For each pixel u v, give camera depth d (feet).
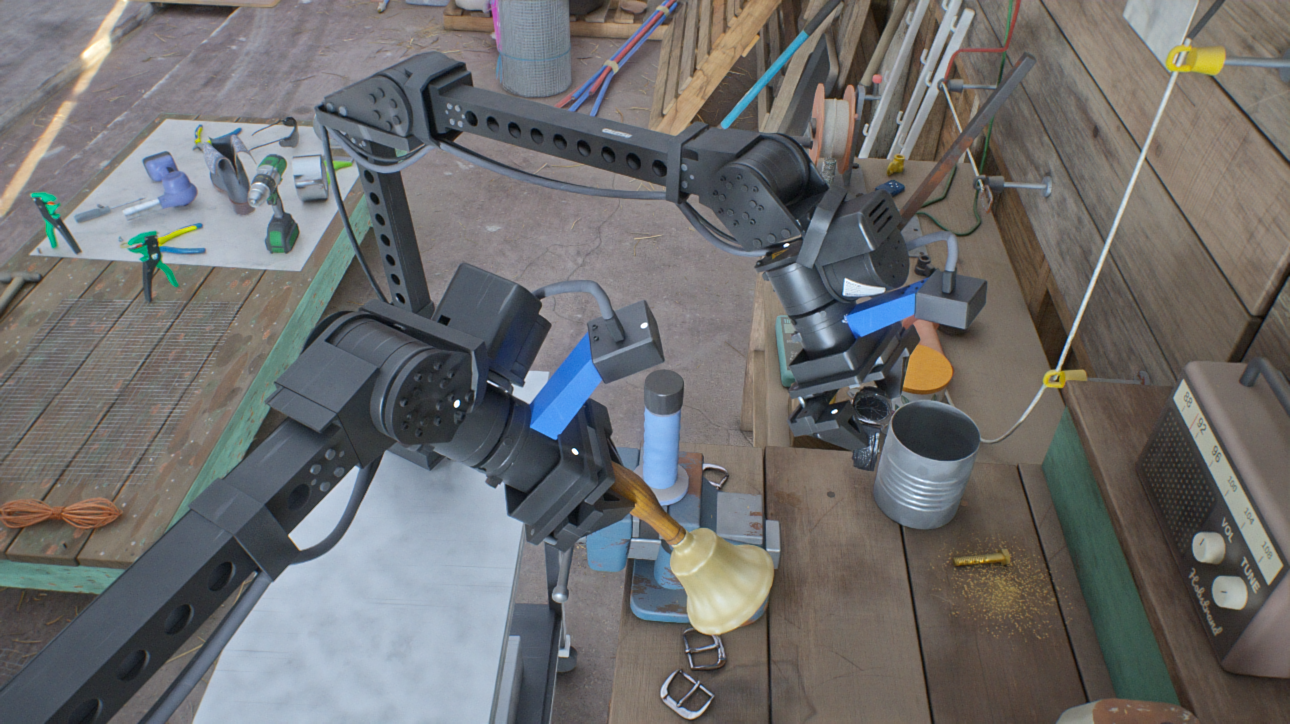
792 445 4.472
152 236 7.625
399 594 3.798
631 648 3.263
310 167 8.811
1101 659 3.256
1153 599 2.874
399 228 3.625
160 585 1.499
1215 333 3.404
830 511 3.741
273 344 7.460
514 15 12.626
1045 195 5.118
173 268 8.217
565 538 2.173
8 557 5.915
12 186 11.657
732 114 11.155
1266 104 3.184
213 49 14.354
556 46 12.972
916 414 3.721
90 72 14.177
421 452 2.029
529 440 2.093
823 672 3.203
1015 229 6.699
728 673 3.195
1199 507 2.835
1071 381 3.626
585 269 10.117
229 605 6.860
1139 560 2.983
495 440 2.052
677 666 3.213
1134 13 4.206
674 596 3.362
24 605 6.836
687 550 2.389
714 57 11.309
